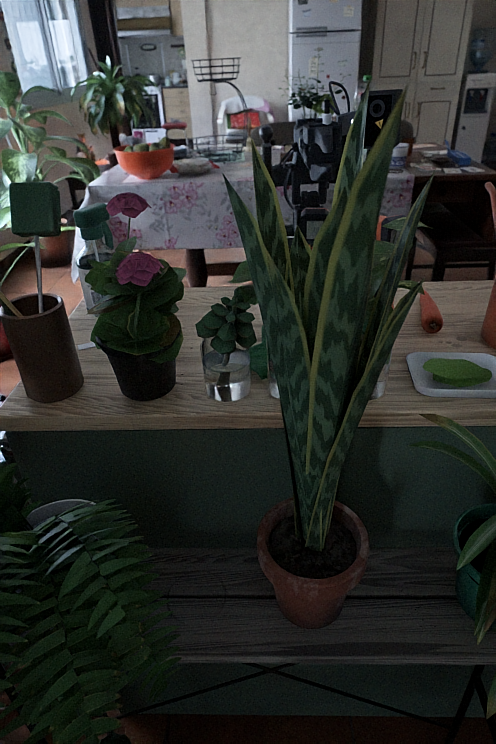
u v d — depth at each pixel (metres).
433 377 0.632
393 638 0.558
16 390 0.655
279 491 0.663
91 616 0.335
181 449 0.628
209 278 3.115
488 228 2.027
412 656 0.542
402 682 0.924
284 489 0.661
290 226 1.776
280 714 1.026
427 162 2.151
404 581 0.618
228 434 0.612
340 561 0.528
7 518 0.529
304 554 0.541
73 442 0.626
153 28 7.193
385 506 0.674
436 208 2.633
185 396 0.629
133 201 0.559
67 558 0.392
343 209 0.283
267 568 0.516
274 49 5.207
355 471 0.640
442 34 4.756
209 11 5.046
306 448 0.430
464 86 5.069
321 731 1.001
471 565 0.521
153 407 0.612
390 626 0.570
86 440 0.623
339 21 4.499
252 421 0.600
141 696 0.978
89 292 0.806
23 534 0.442
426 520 0.687
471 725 1.001
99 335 0.579
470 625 0.568
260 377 0.648
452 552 0.652
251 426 0.605
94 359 0.717
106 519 0.436
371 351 0.407
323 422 0.387
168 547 0.731
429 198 2.025
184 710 1.027
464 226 2.283
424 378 0.641
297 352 0.358
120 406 0.616
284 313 0.340
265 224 0.390
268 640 0.562
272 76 5.339
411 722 1.009
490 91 5.102
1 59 3.376
